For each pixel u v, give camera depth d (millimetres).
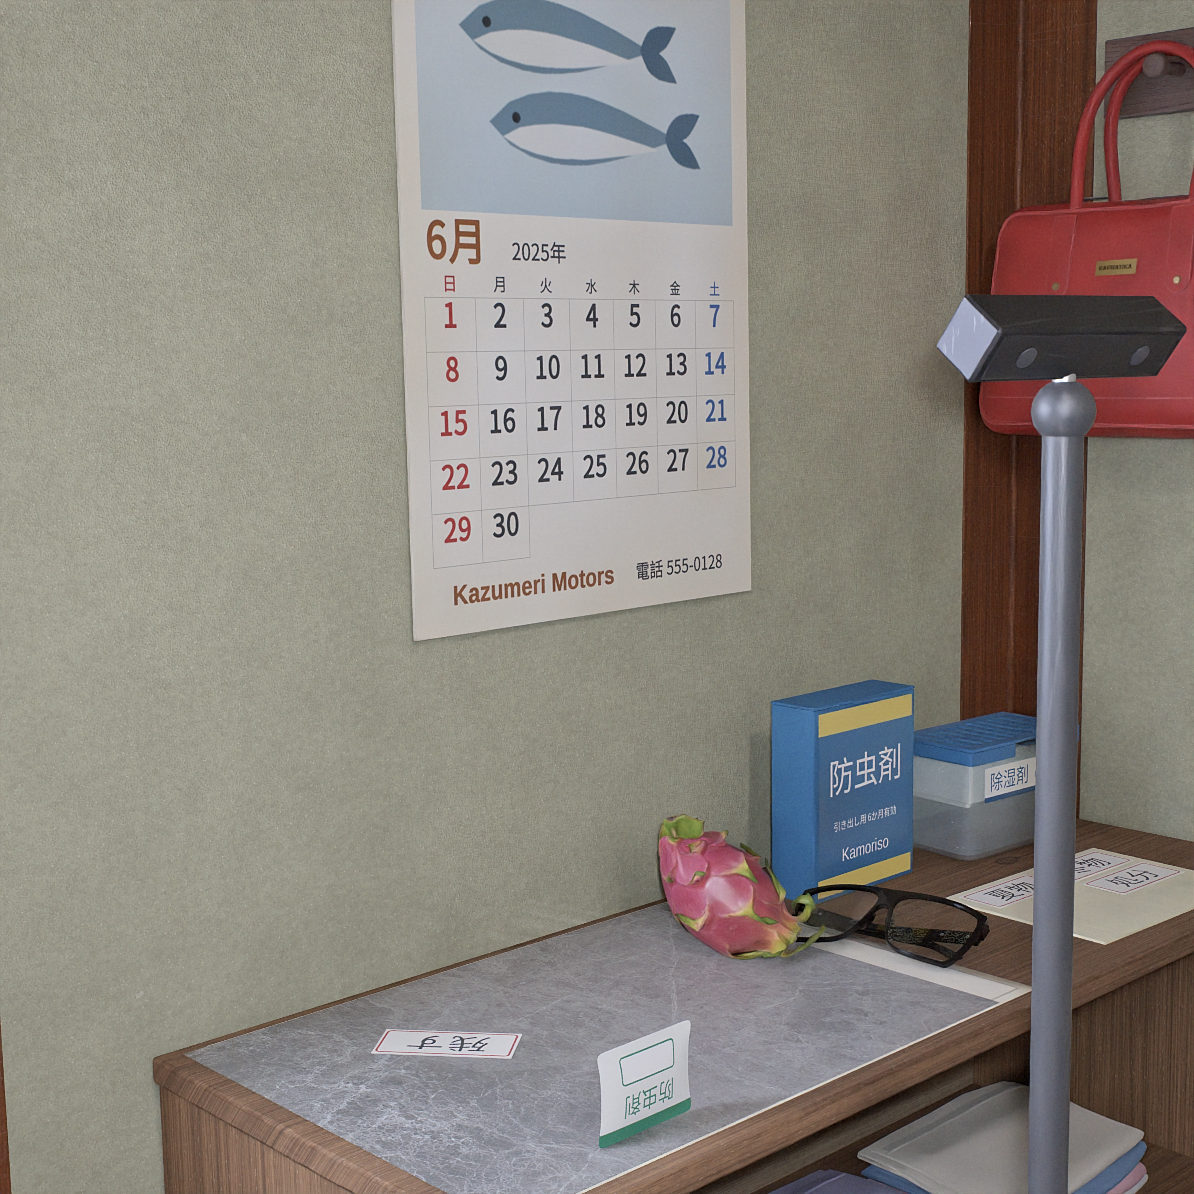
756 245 1468
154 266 1096
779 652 1534
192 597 1135
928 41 1600
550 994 1231
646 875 1445
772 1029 1161
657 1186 957
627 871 1429
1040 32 1675
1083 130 1570
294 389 1173
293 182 1159
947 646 1702
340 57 1175
